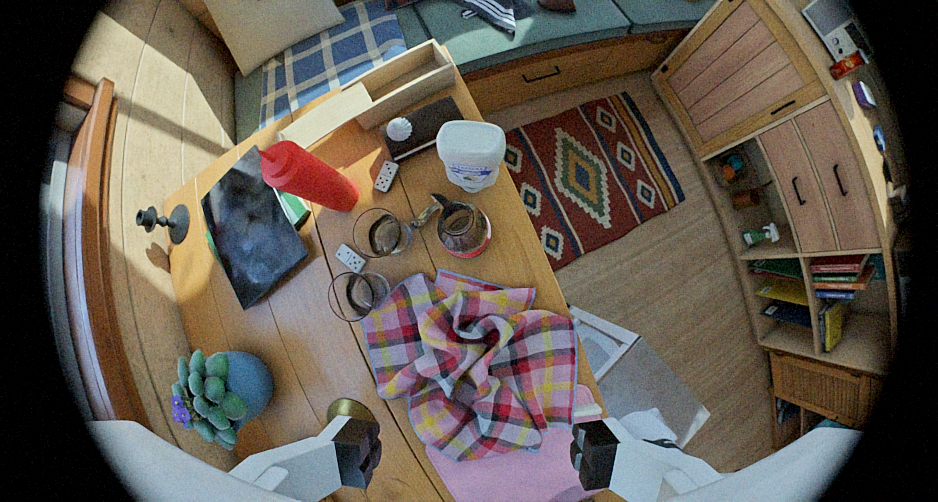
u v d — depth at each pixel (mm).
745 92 728
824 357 607
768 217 1065
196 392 233
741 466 961
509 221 397
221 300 381
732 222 1062
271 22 626
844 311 653
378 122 411
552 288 385
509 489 341
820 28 396
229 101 730
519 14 764
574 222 1149
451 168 309
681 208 1160
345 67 731
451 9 770
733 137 868
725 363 1059
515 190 403
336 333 376
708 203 1163
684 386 526
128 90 322
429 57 413
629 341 572
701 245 1137
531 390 348
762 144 745
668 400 522
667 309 1102
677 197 1159
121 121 308
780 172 705
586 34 779
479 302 355
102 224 246
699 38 797
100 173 251
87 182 213
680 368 1064
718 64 783
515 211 399
